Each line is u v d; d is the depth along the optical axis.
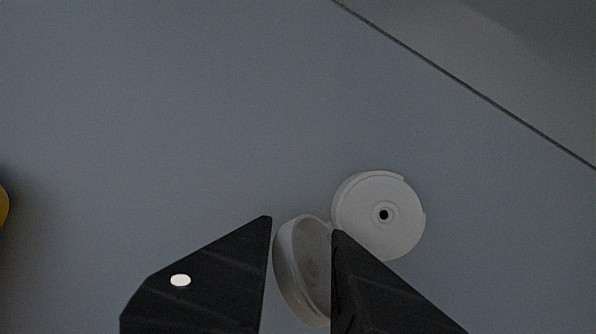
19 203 0.151
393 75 0.156
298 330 0.149
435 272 0.151
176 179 0.153
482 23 0.116
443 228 0.152
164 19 0.157
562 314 0.150
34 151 0.153
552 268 0.152
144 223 0.151
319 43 0.157
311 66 0.156
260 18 0.157
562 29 0.099
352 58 0.156
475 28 0.120
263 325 0.149
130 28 0.156
